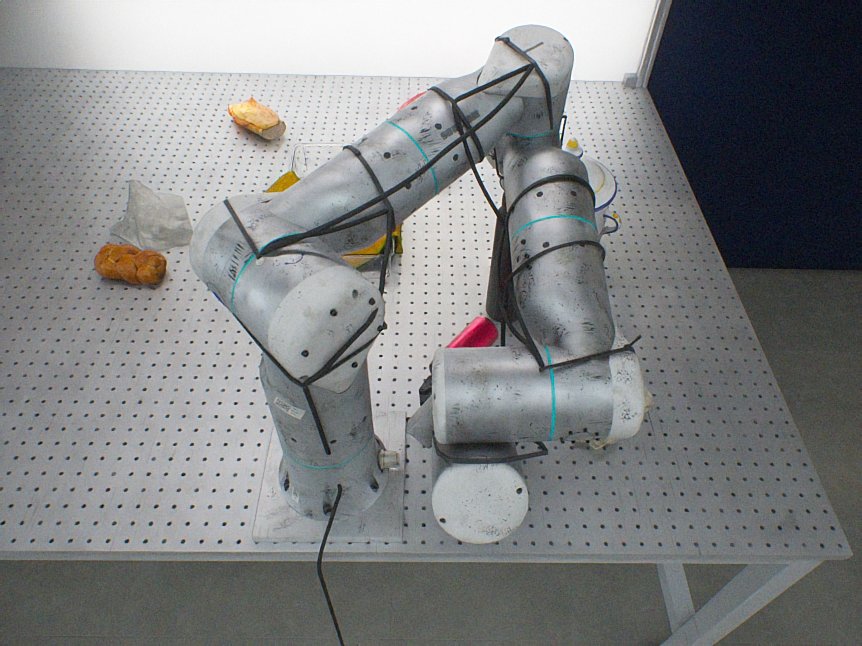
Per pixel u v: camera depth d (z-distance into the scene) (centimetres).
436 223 131.8
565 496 92.1
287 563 161.1
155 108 158.6
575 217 70.9
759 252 232.0
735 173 205.9
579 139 153.9
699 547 87.6
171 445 96.0
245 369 105.7
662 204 137.9
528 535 88.1
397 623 152.3
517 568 161.7
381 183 67.6
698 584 160.2
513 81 72.2
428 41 164.6
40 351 107.1
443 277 121.3
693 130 194.0
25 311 113.0
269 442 95.0
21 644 147.3
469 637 150.6
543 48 73.7
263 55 167.3
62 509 88.9
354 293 59.3
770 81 182.0
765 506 91.8
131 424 98.2
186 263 122.1
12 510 88.6
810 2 165.5
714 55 176.2
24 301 114.5
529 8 158.4
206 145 148.3
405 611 154.1
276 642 148.9
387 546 86.5
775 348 212.3
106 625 150.4
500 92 72.6
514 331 68.6
